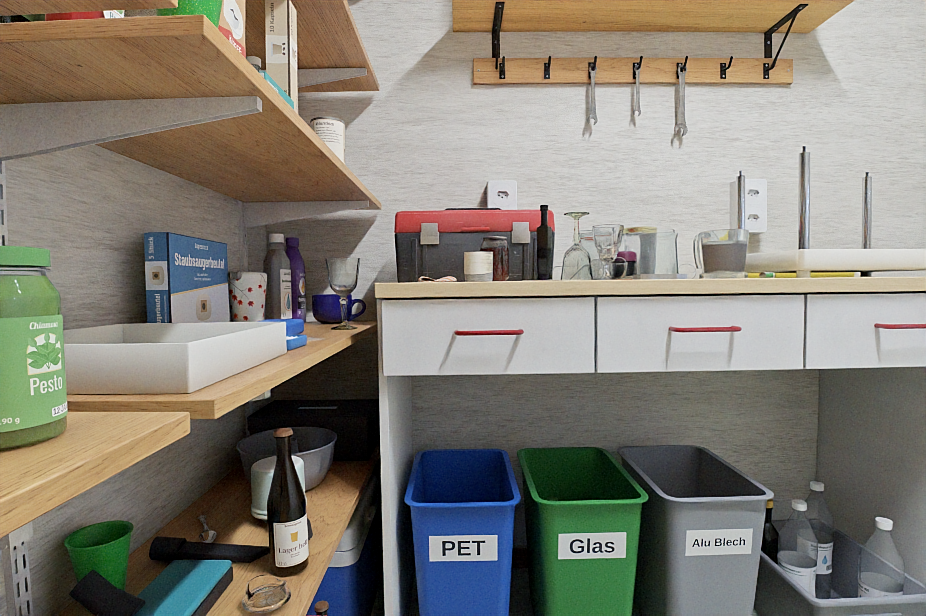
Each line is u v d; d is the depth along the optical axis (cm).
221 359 56.0
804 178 106.1
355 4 151.2
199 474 112.1
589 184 153.9
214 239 121.0
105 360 48.6
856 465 141.3
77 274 76.3
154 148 81.2
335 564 114.5
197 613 66.5
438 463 144.9
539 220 124.6
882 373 132.2
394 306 101.4
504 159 153.5
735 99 152.9
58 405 34.1
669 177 153.9
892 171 154.0
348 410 137.2
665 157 153.6
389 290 100.3
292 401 148.7
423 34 151.7
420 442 157.4
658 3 135.8
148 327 78.0
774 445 157.9
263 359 68.8
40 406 32.7
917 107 153.1
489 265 105.0
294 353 78.7
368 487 139.2
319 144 83.3
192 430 109.5
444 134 153.1
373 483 143.2
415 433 157.3
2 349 30.9
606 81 150.9
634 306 101.6
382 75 152.2
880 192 154.3
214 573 73.5
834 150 153.7
